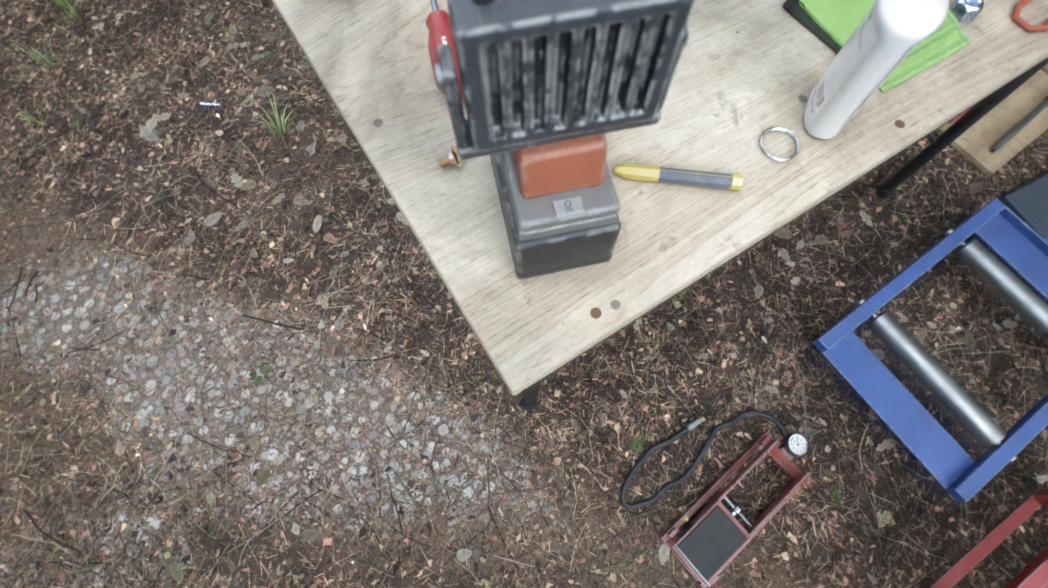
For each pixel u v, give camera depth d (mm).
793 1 535
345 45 528
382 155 483
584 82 293
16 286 1316
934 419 1117
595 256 428
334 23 538
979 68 513
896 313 1281
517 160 343
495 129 314
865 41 398
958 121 1116
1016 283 1185
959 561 1092
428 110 500
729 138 487
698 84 509
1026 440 1078
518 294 436
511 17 239
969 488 1047
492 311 431
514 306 432
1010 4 541
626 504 1128
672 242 451
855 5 527
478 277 441
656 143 486
